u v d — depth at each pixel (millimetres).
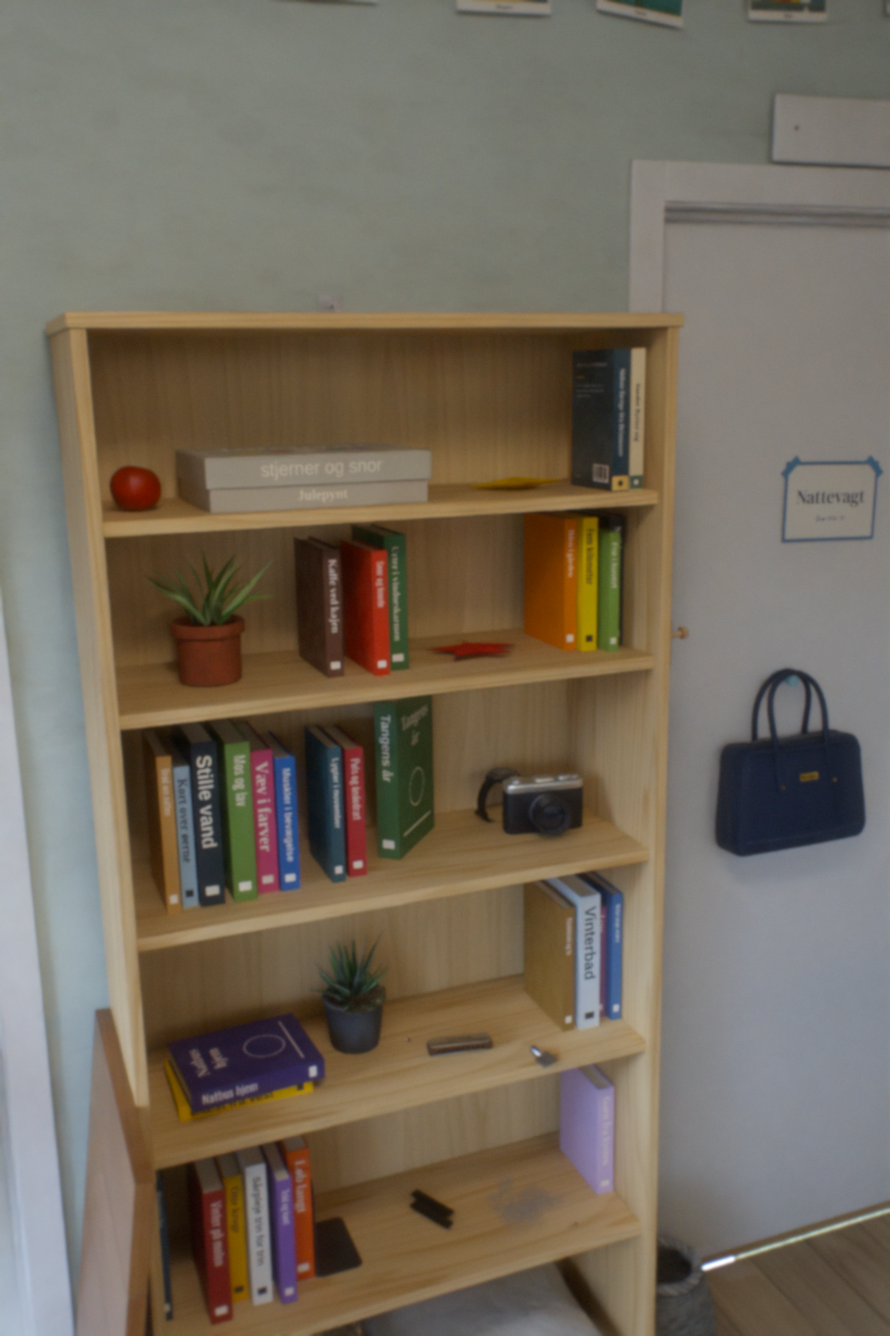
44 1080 1890
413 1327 2090
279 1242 1826
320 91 1741
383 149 1790
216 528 1516
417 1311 2119
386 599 1683
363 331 1629
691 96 1949
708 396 2164
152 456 1742
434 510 1617
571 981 1949
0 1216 2006
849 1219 2713
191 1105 1742
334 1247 1970
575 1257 2281
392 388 1849
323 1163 2093
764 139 2011
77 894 1859
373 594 1674
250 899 1705
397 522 1897
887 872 2560
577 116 1887
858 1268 2574
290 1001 2005
